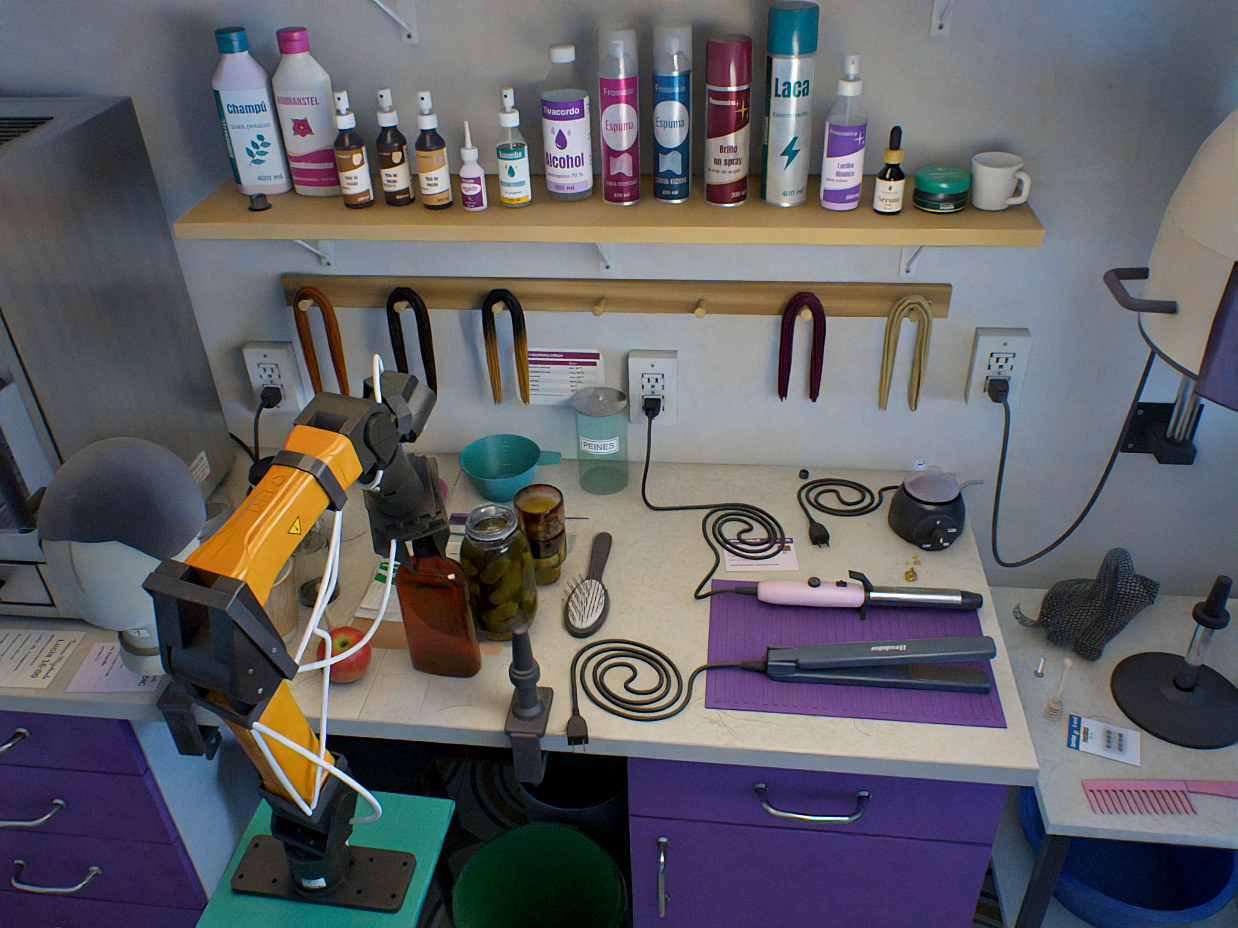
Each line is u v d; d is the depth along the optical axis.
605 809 1.777
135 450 1.122
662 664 1.310
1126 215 1.388
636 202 1.341
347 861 1.131
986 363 1.501
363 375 1.689
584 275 1.539
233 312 1.653
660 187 1.330
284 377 1.673
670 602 1.416
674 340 1.581
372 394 1.080
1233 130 1.043
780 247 1.475
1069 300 1.465
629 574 1.469
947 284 1.466
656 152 1.309
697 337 1.573
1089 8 1.254
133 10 1.402
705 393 1.626
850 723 1.225
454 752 2.192
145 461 1.117
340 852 1.110
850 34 1.305
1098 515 1.661
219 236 1.353
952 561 1.463
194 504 1.161
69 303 1.287
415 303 1.535
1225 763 1.370
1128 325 1.475
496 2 1.337
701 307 1.457
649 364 1.573
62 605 1.405
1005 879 1.699
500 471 1.685
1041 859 1.386
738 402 1.628
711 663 1.299
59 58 1.453
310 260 1.583
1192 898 1.627
